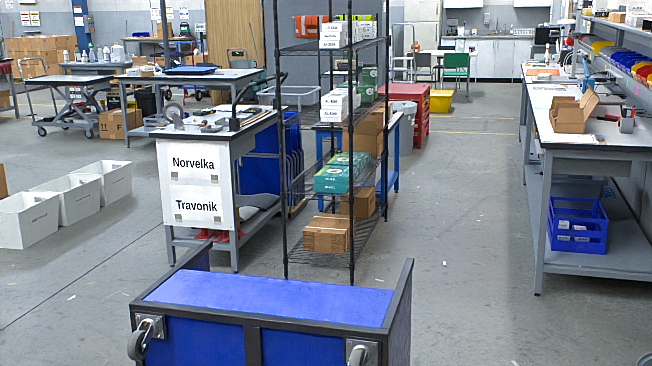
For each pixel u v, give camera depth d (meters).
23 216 4.425
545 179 3.434
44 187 5.061
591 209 4.189
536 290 3.622
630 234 3.998
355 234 4.215
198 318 2.087
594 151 3.328
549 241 3.892
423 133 7.386
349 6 3.339
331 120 3.650
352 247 3.730
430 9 12.360
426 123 7.642
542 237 3.527
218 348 2.119
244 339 2.062
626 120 3.502
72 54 13.860
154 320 2.124
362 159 4.095
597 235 3.671
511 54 12.296
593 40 6.001
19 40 13.102
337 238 3.880
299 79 9.824
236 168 5.117
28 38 13.032
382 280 3.877
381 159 4.554
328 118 3.651
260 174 5.079
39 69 13.171
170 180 3.935
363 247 4.082
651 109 4.146
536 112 4.211
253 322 2.034
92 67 8.523
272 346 2.059
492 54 12.389
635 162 4.524
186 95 11.012
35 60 13.135
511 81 12.499
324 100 3.625
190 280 2.324
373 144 4.499
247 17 11.609
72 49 13.850
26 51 13.131
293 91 9.905
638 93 3.652
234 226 3.916
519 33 12.257
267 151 4.986
